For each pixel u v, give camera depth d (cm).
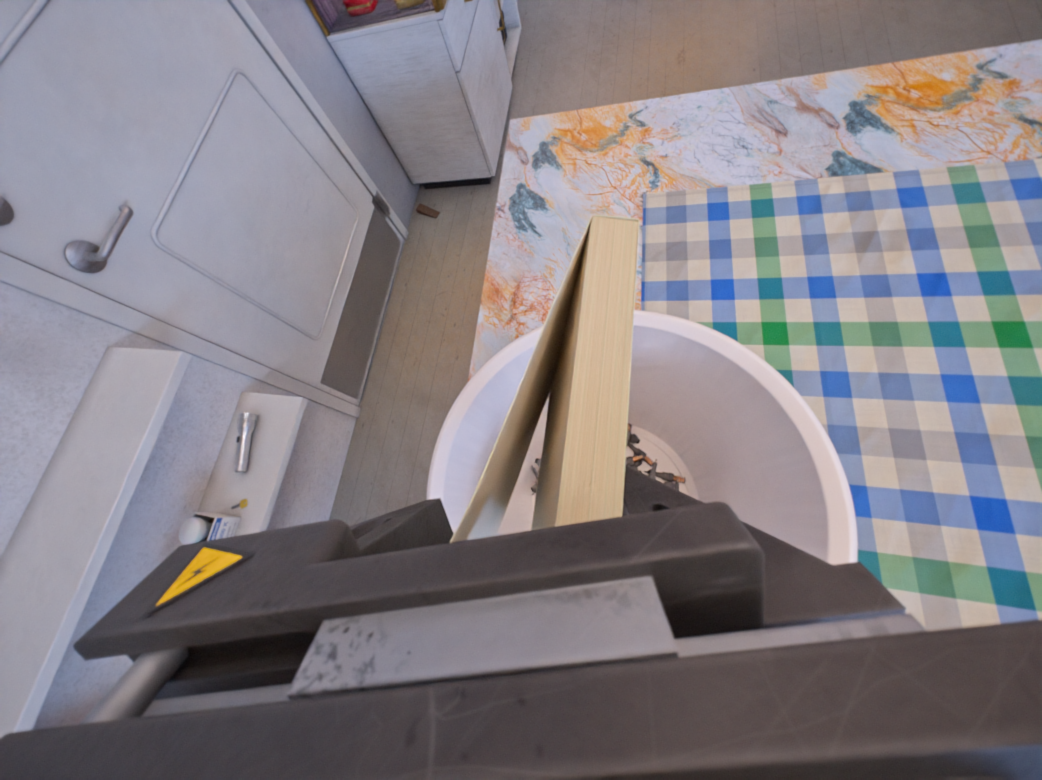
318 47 136.8
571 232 65.7
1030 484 41.0
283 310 129.0
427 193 204.9
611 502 8.5
